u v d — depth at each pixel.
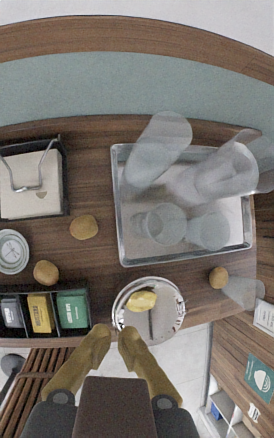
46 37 0.132
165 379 0.111
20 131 0.301
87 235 0.352
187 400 1.472
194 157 0.420
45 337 0.332
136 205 0.401
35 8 0.098
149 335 0.327
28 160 0.322
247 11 0.101
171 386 0.104
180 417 0.068
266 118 0.320
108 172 0.392
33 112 0.275
